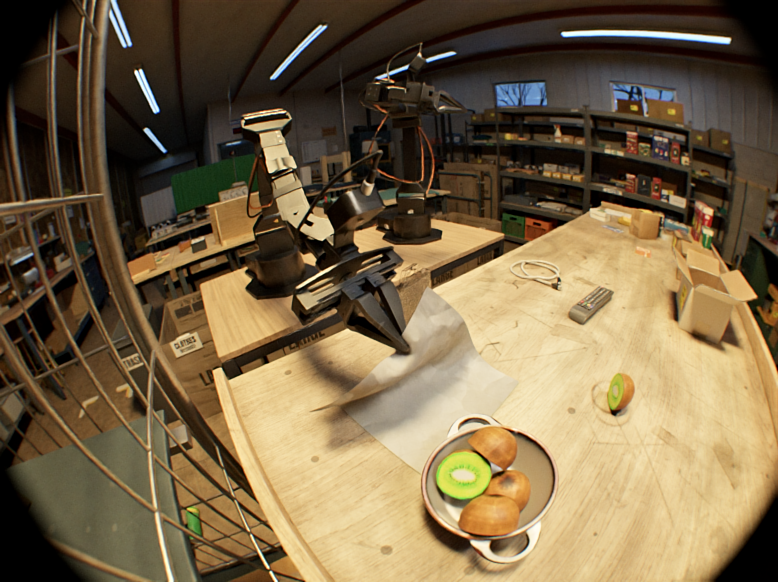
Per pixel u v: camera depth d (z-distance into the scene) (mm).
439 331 341
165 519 94
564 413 334
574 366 416
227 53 2544
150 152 6677
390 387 409
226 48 2381
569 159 3980
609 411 311
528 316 572
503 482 218
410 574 168
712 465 144
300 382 447
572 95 3393
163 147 6661
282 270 676
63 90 1007
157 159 7544
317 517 233
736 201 1702
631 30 1498
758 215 1414
